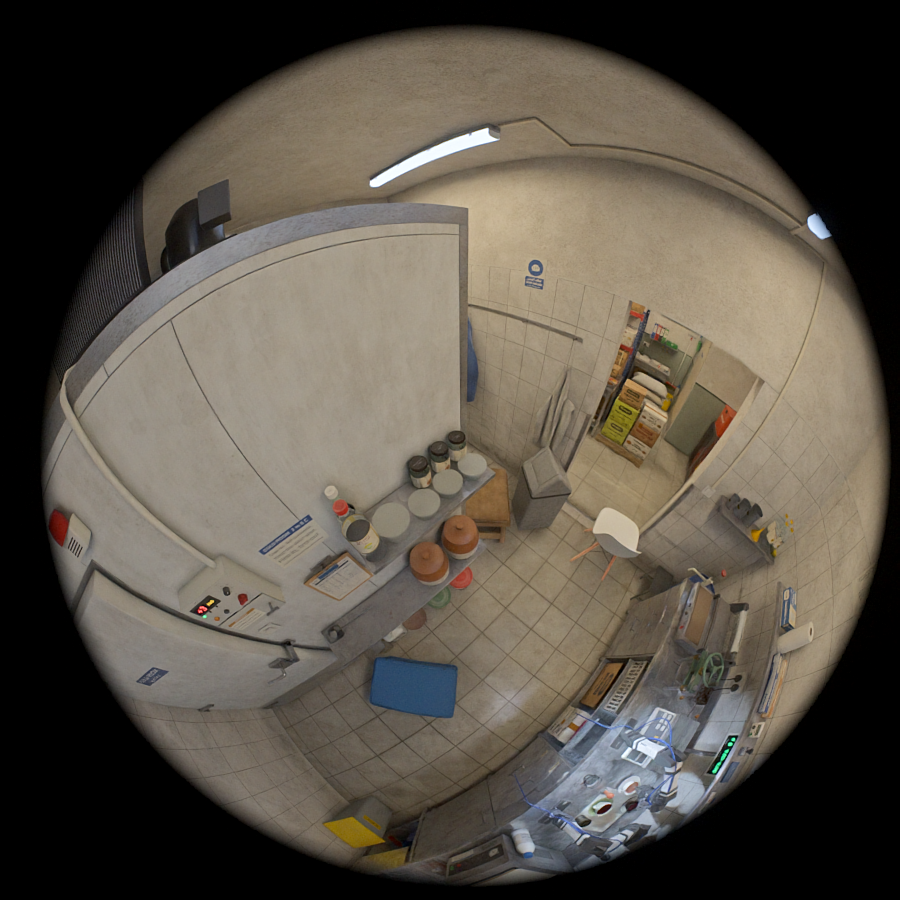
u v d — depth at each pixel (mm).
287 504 533
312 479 564
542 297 1434
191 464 281
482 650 1584
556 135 387
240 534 439
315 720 954
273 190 578
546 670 1426
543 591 1919
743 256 333
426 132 455
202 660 293
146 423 166
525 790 413
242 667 476
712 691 418
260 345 313
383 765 764
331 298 368
